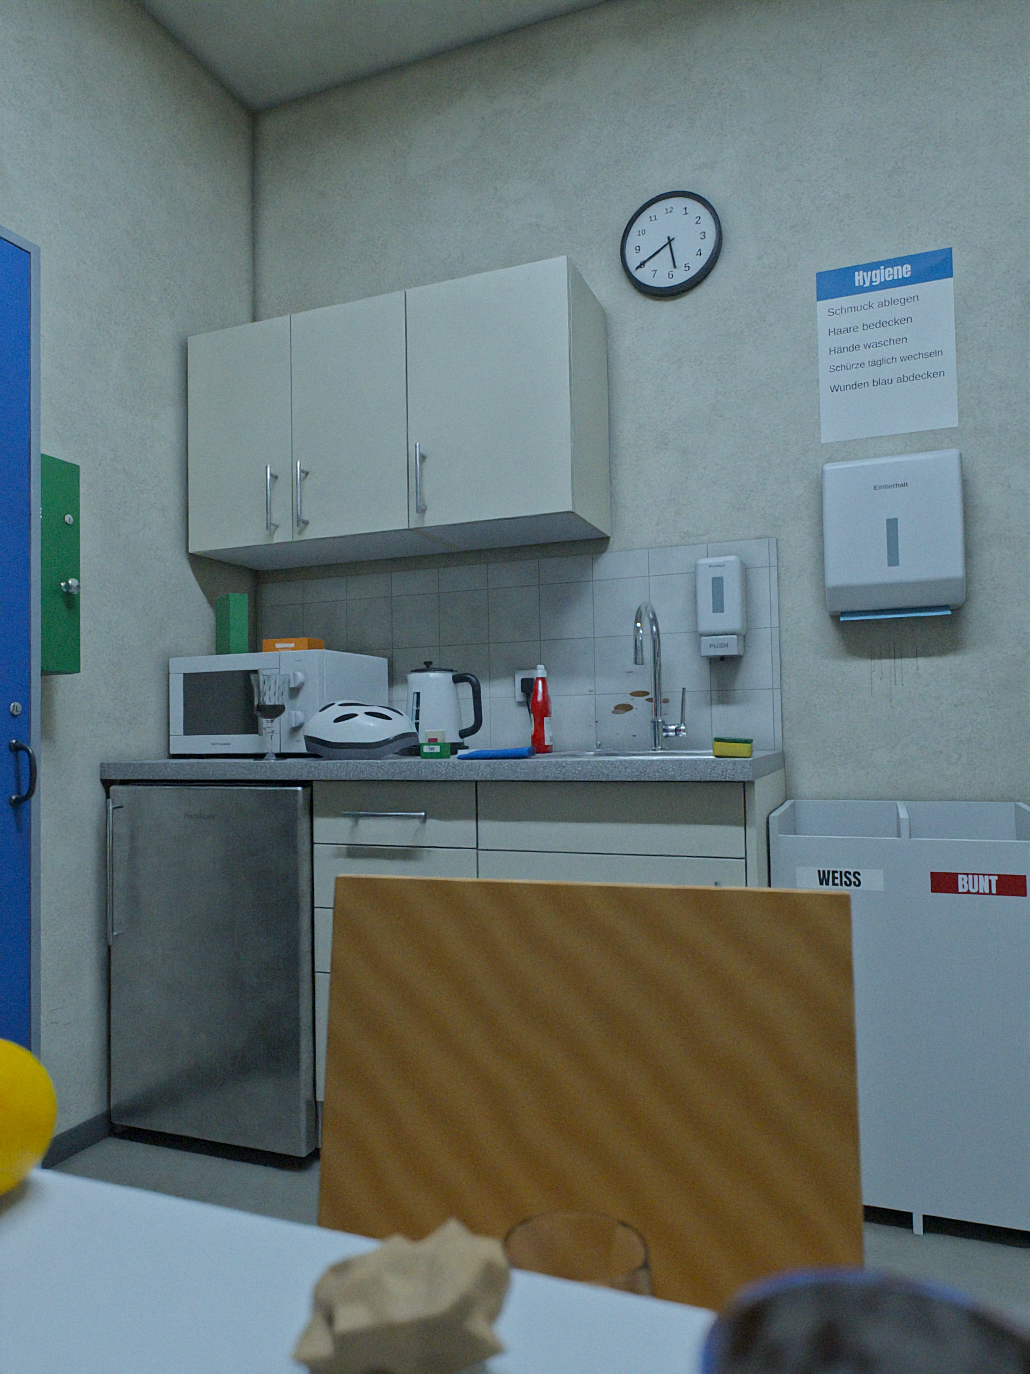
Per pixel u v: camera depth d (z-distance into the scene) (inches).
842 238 88.38
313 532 94.07
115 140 93.18
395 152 106.77
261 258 113.36
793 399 89.67
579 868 72.55
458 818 76.49
